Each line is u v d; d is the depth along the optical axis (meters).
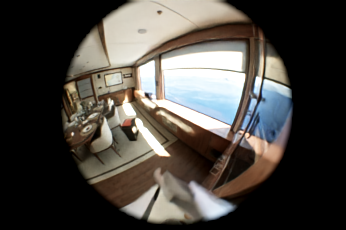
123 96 3.880
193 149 1.457
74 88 2.340
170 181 0.093
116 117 1.451
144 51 1.686
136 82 3.507
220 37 0.654
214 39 0.723
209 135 1.038
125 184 0.695
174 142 1.666
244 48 0.541
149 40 1.079
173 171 1.042
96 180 0.527
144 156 1.275
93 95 2.534
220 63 0.857
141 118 2.565
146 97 2.465
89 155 0.885
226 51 0.726
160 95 2.145
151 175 0.942
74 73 1.084
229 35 0.511
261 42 0.136
